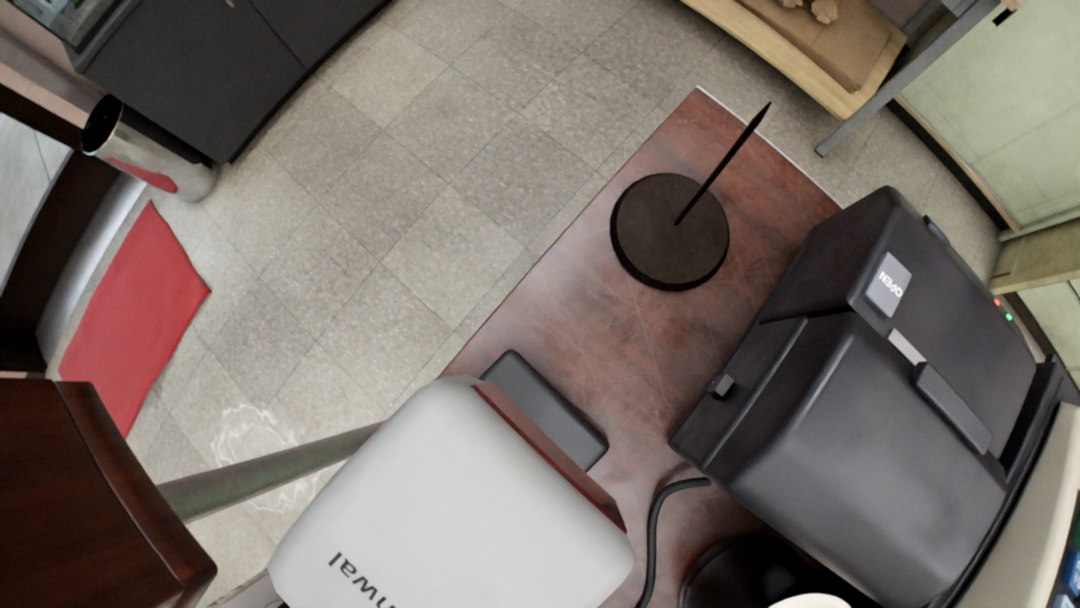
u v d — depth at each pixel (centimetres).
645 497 28.4
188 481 28.3
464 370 29.4
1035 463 17.9
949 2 61.1
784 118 133.2
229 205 129.7
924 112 120.1
